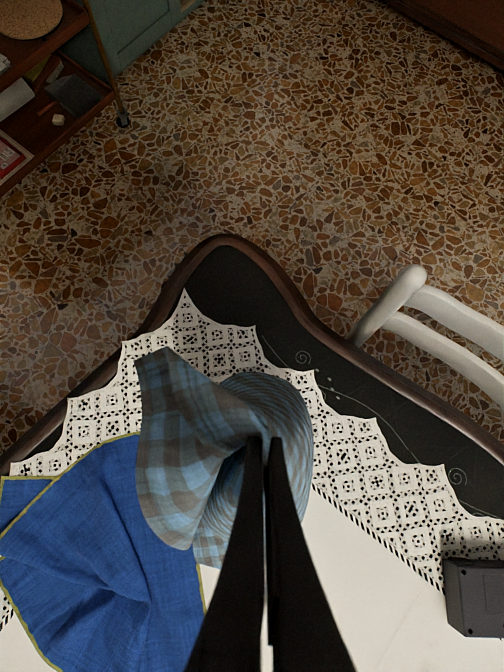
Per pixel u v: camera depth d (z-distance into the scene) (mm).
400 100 1720
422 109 1710
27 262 1471
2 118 1389
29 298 1433
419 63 1779
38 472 525
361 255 1514
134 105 1677
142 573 479
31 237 1499
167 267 1480
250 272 614
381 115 1696
